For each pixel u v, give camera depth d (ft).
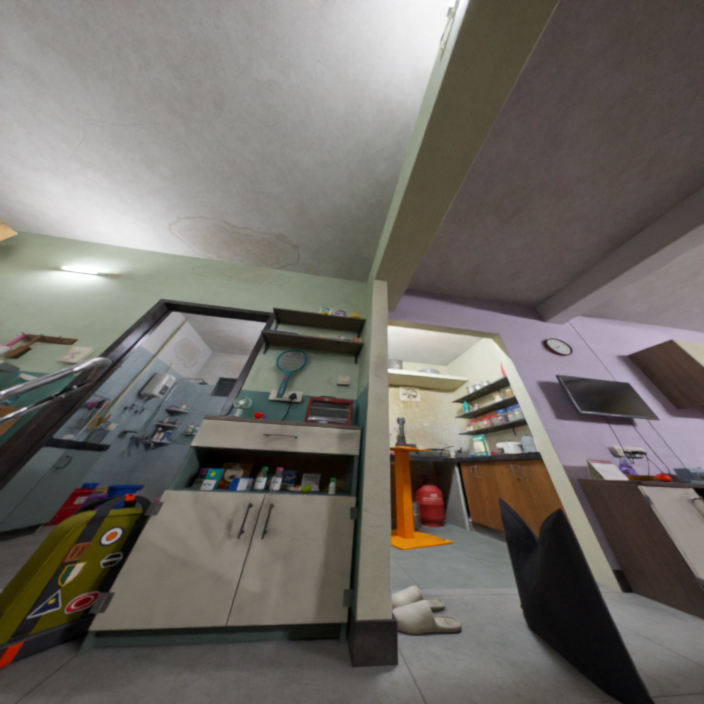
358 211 6.307
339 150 5.125
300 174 5.574
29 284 5.984
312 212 6.384
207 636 2.342
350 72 4.118
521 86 4.179
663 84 4.089
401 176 5.188
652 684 2.079
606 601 3.509
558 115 4.490
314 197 6.031
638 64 3.906
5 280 5.940
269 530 2.842
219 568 2.564
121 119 4.815
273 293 7.360
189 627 2.360
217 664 2.073
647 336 9.503
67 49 4.021
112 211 6.601
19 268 6.283
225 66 4.117
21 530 5.098
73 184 5.996
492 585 3.857
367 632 2.255
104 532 2.593
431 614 2.711
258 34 3.798
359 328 6.631
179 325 11.002
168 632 2.319
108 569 2.547
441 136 3.712
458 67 3.079
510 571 4.479
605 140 4.788
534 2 2.638
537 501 5.738
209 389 12.858
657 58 3.843
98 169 5.662
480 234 6.753
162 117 4.760
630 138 4.744
